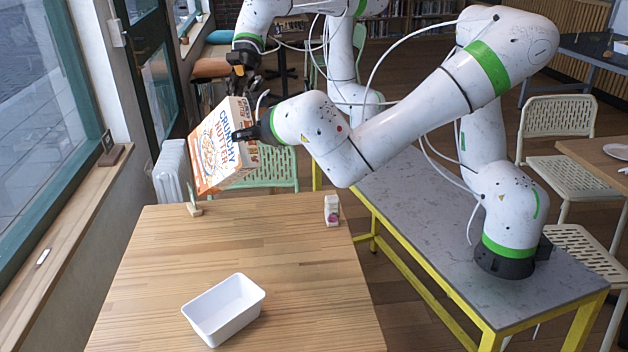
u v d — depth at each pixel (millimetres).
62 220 1591
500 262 1086
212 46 5173
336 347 947
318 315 1028
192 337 982
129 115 2213
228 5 6273
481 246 1125
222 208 1451
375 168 894
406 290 2099
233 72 1283
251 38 1290
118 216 1945
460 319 1932
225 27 6757
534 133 2360
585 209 2658
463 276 1096
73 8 1855
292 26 4198
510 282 1072
